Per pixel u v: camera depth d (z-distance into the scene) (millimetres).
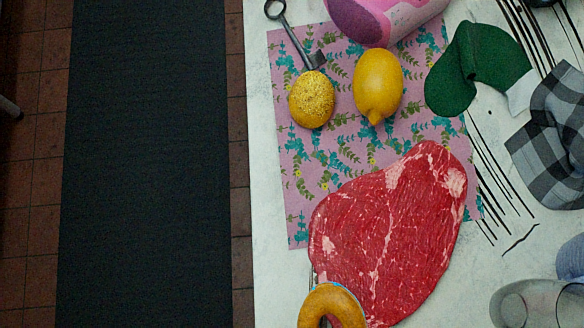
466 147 632
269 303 586
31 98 1624
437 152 609
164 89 1622
